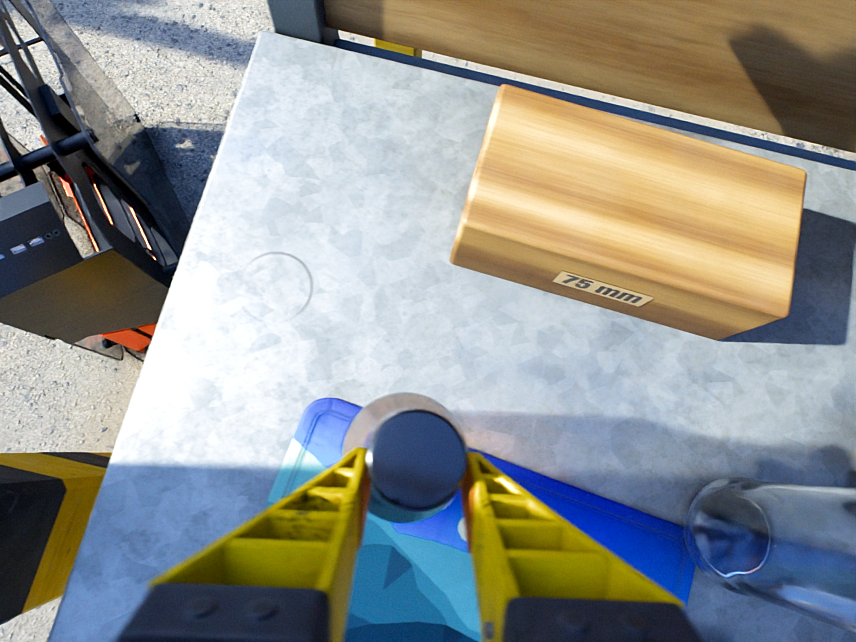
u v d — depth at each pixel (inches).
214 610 3.53
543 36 15.50
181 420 14.34
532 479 14.42
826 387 15.56
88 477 21.99
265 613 3.49
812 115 16.08
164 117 50.56
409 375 14.95
